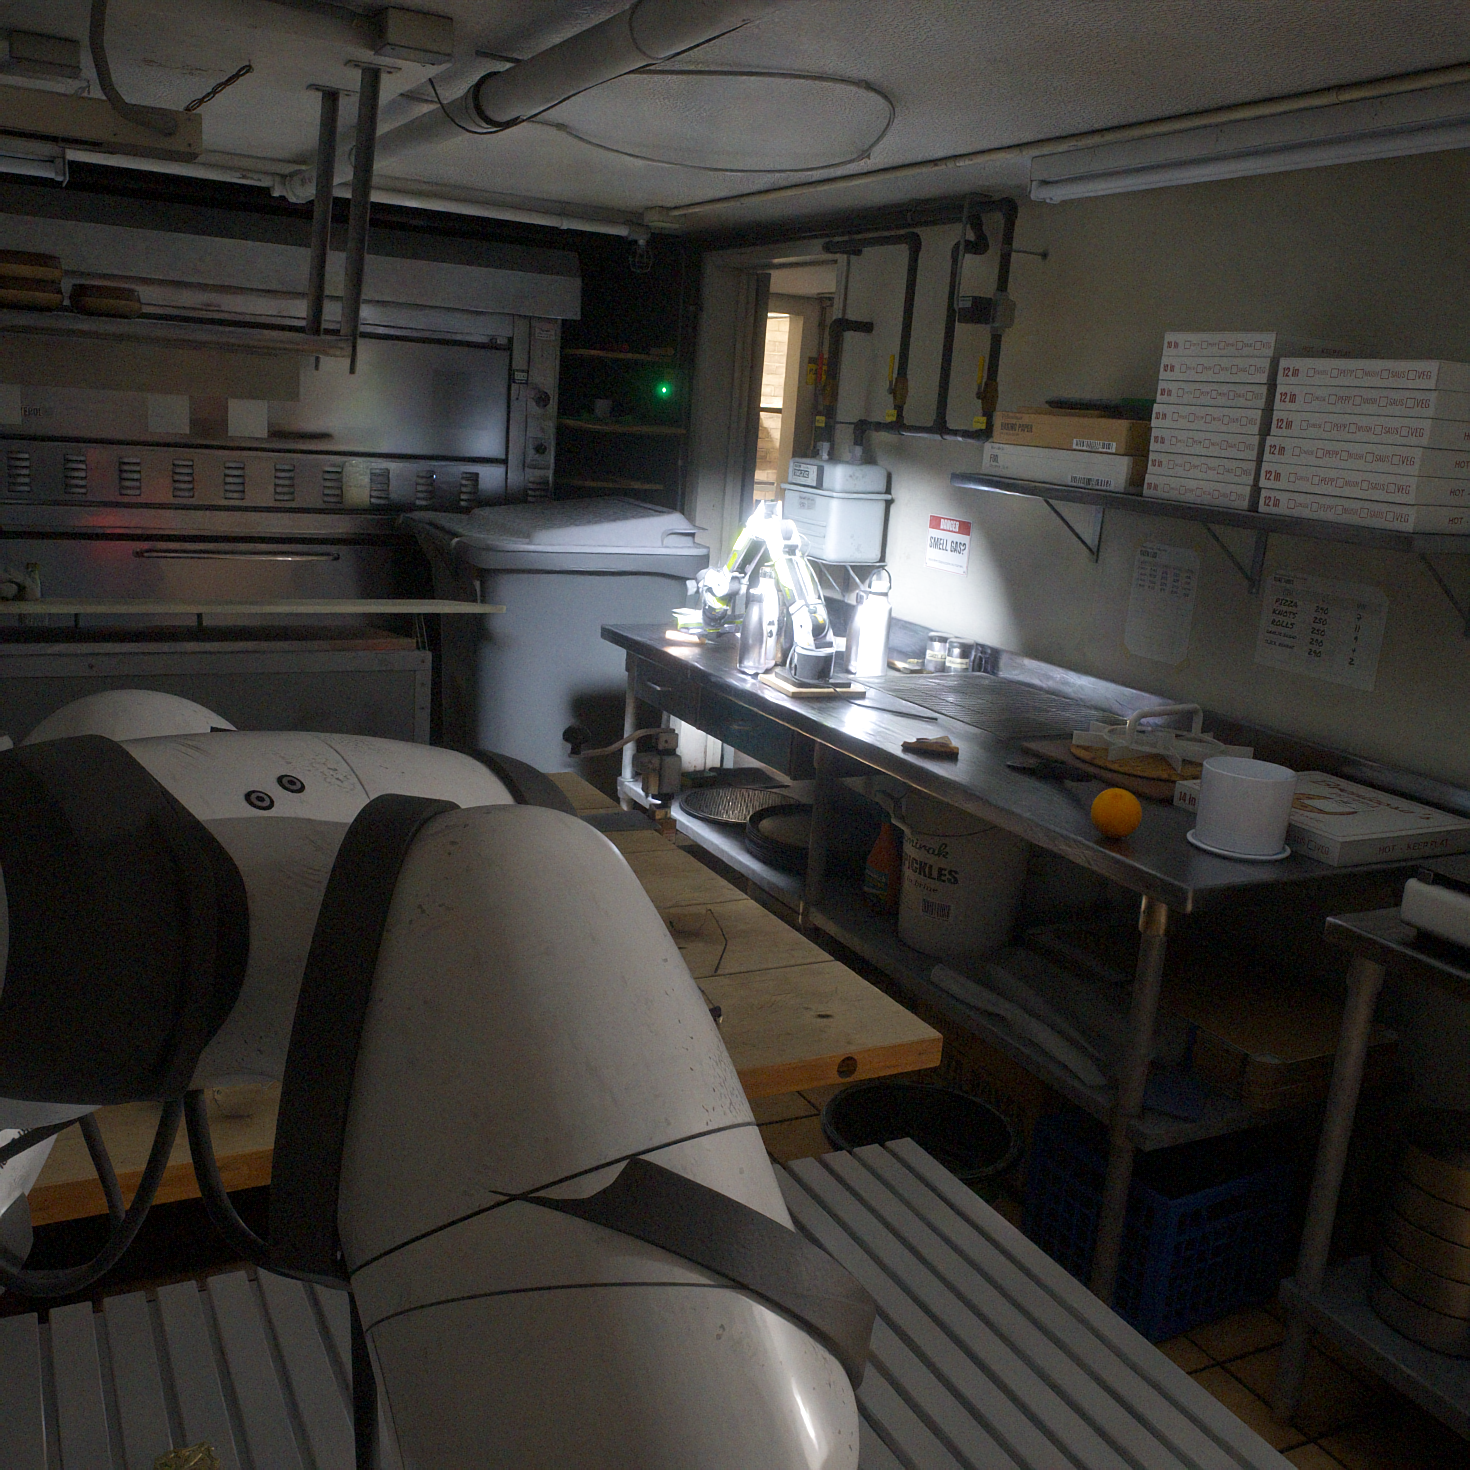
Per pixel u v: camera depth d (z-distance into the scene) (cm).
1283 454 252.1
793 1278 33.9
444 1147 33.1
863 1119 280.5
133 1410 102.8
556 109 297.6
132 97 321.9
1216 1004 267.7
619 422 524.5
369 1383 40.2
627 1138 33.4
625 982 35.7
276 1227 34.8
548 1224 32.3
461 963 34.8
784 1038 161.0
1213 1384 242.4
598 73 208.6
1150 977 235.5
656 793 236.7
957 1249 131.2
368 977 35.0
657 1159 33.5
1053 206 353.8
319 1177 34.4
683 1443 30.9
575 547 442.6
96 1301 144.9
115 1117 133.7
